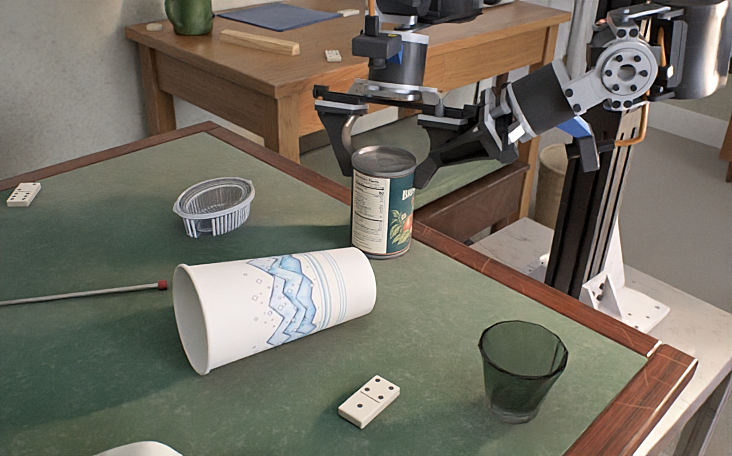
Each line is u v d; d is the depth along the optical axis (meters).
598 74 0.572
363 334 0.592
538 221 2.055
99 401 0.504
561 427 0.506
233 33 1.248
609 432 0.503
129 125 1.455
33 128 1.298
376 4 0.644
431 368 0.558
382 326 0.603
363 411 0.500
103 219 0.742
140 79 1.433
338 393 0.527
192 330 0.566
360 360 0.562
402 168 0.666
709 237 2.200
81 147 1.390
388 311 0.623
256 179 0.848
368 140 1.499
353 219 0.694
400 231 0.689
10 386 0.511
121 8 1.341
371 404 0.507
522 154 1.848
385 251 0.694
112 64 1.372
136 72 1.420
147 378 0.529
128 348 0.559
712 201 2.438
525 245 1.180
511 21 1.534
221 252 0.696
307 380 0.538
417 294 0.649
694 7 0.574
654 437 0.799
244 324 0.510
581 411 0.522
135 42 1.392
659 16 0.573
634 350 0.591
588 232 0.900
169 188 0.815
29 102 1.274
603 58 0.564
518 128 0.594
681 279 1.969
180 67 1.292
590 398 0.535
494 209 1.506
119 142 1.452
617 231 0.952
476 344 0.588
